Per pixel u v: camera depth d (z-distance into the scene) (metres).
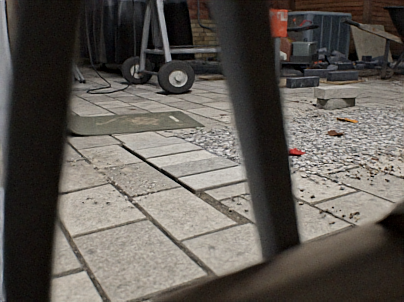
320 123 1.601
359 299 0.187
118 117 1.779
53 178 0.153
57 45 0.139
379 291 0.192
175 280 0.597
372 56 4.986
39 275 0.163
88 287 0.582
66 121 0.149
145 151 1.240
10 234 0.152
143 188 0.956
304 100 2.203
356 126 1.540
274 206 0.221
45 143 0.148
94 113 1.915
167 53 2.536
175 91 2.497
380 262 0.218
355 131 1.460
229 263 0.638
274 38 0.184
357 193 0.914
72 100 0.149
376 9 5.612
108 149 1.296
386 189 0.939
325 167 1.094
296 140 1.342
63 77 0.143
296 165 1.101
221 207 0.856
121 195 0.912
